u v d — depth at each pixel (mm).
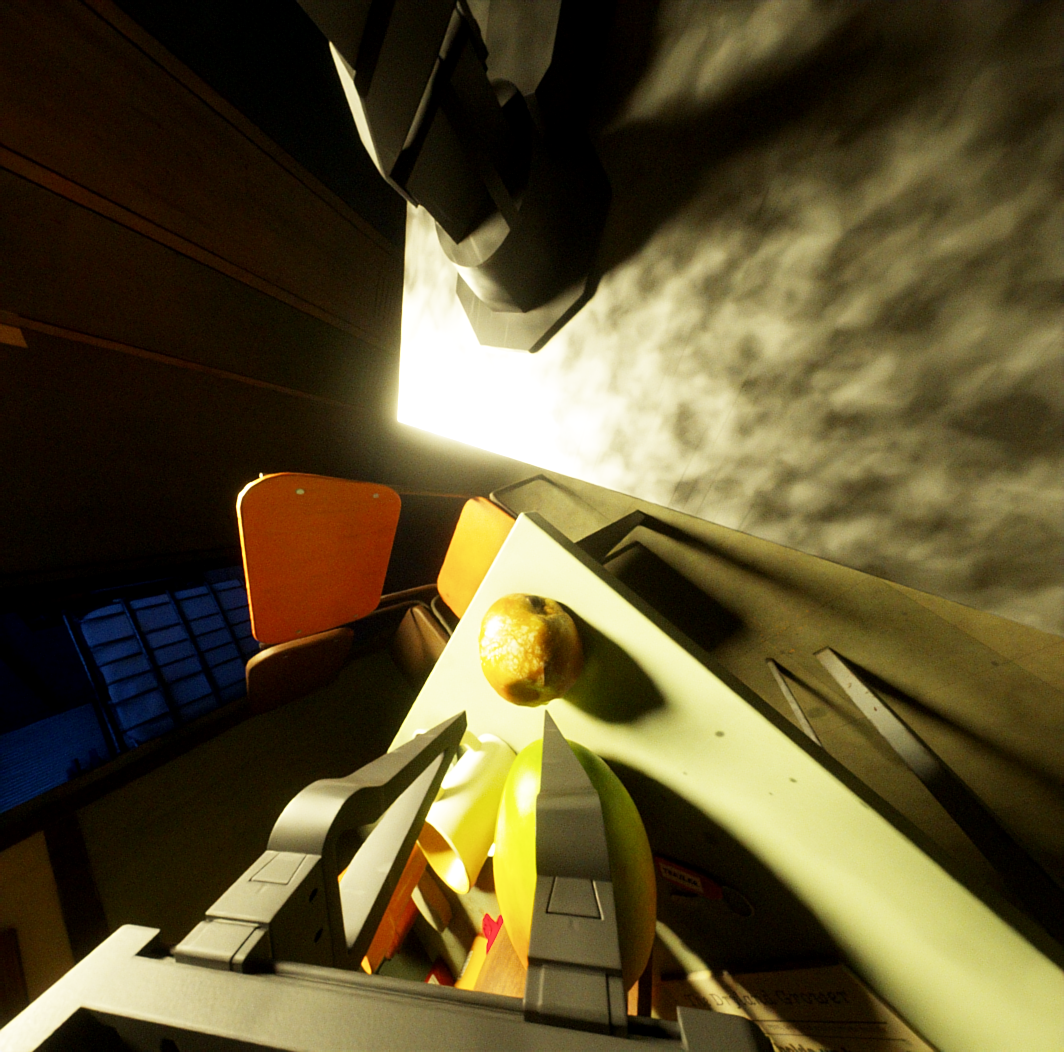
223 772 748
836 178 184
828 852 163
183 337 694
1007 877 300
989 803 615
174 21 477
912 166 169
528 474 1037
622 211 247
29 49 421
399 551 1618
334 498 399
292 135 626
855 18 167
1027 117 148
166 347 685
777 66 186
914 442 193
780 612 732
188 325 688
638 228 244
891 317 186
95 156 498
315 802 77
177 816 663
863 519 214
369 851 94
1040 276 156
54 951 498
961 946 141
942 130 161
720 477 255
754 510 248
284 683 685
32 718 5539
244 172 612
